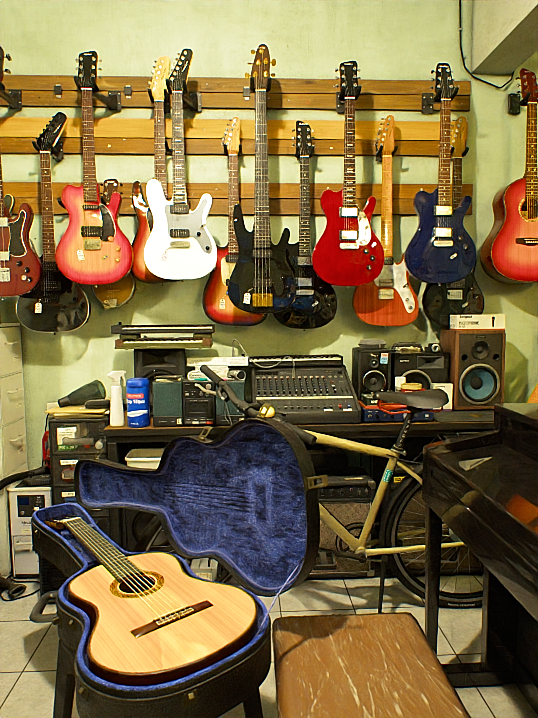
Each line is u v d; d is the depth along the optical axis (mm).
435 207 2373
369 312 2572
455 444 1630
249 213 2631
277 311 2371
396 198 2660
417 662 1096
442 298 2585
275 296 2363
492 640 1697
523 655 1662
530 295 2760
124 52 2551
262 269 2331
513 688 1702
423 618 2091
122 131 2565
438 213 2371
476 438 1632
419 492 2383
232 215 2518
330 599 2233
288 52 2588
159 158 2401
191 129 2580
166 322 2680
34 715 1604
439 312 2589
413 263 2403
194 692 946
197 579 1275
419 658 1108
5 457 2429
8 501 2454
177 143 2293
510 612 1691
